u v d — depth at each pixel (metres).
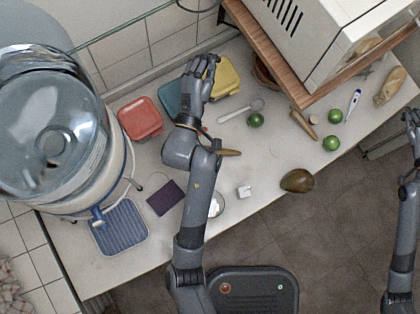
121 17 0.911
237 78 1.117
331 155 1.092
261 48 0.875
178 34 1.110
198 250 0.886
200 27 1.142
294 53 0.789
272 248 1.735
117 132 0.814
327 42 0.654
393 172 1.813
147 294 1.697
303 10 0.684
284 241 1.742
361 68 0.826
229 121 1.177
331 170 1.871
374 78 1.182
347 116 1.132
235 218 1.045
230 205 1.064
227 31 1.248
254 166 1.107
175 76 1.261
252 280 1.470
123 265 1.015
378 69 1.194
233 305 1.430
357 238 1.691
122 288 1.720
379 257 1.626
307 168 1.084
